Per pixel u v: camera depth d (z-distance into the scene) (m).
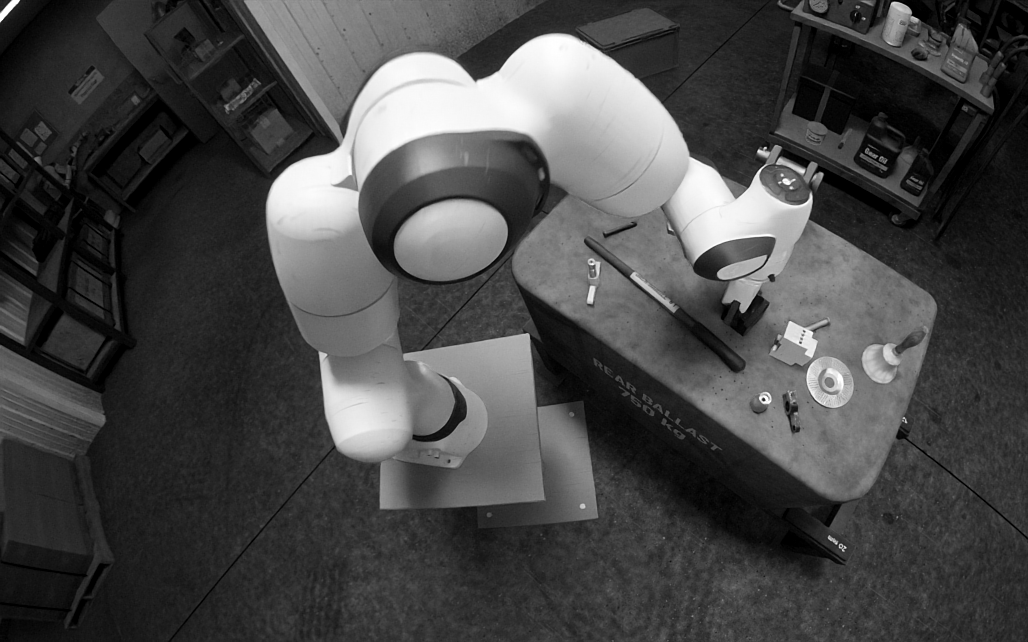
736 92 2.183
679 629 1.096
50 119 2.594
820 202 1.703
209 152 3.674
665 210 0.535
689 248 0.491
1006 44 0.640
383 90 0.243
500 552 1.360
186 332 2.347
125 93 3.236
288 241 0.267
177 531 1.660
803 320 0.702
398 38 2.622
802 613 1.001
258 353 2.076
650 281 0.821
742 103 2.127
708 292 0.779
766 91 2.140
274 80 2.491
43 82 2.301
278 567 1.481
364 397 0.433
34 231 2.559
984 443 1.005
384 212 0.207
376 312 0.356
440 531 1.440
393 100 0.233
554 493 1.411
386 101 0.236
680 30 2.643
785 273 0.755
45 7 1.841
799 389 0.648
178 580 1.520
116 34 2.381
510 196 0.223
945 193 1.416
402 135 0.215
